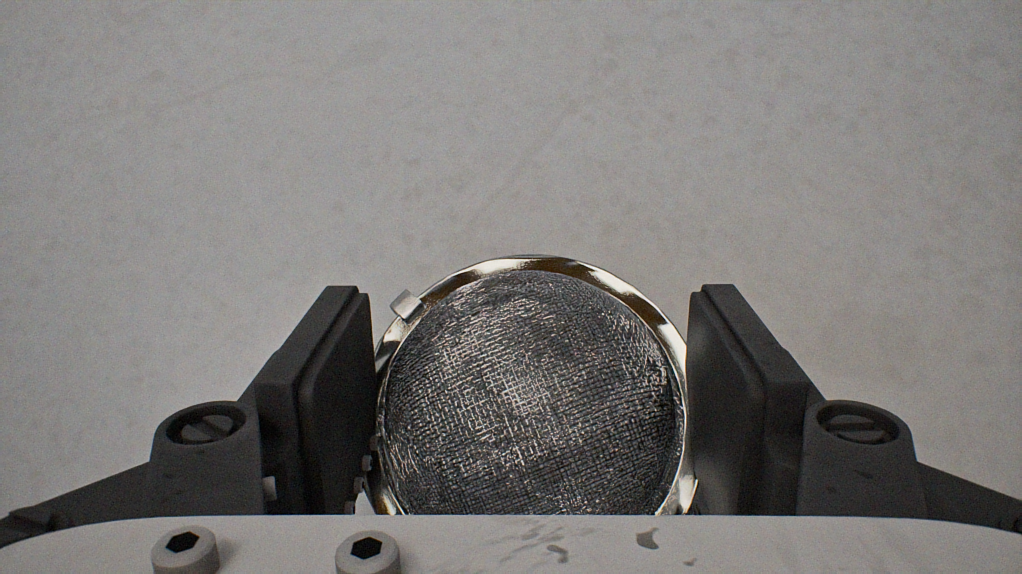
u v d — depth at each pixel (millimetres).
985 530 59
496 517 61
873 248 170
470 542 57
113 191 189
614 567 54
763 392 95
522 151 186
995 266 166
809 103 187
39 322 174
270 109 196
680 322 165
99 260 180
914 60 191
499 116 191
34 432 163
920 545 57
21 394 167
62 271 180
